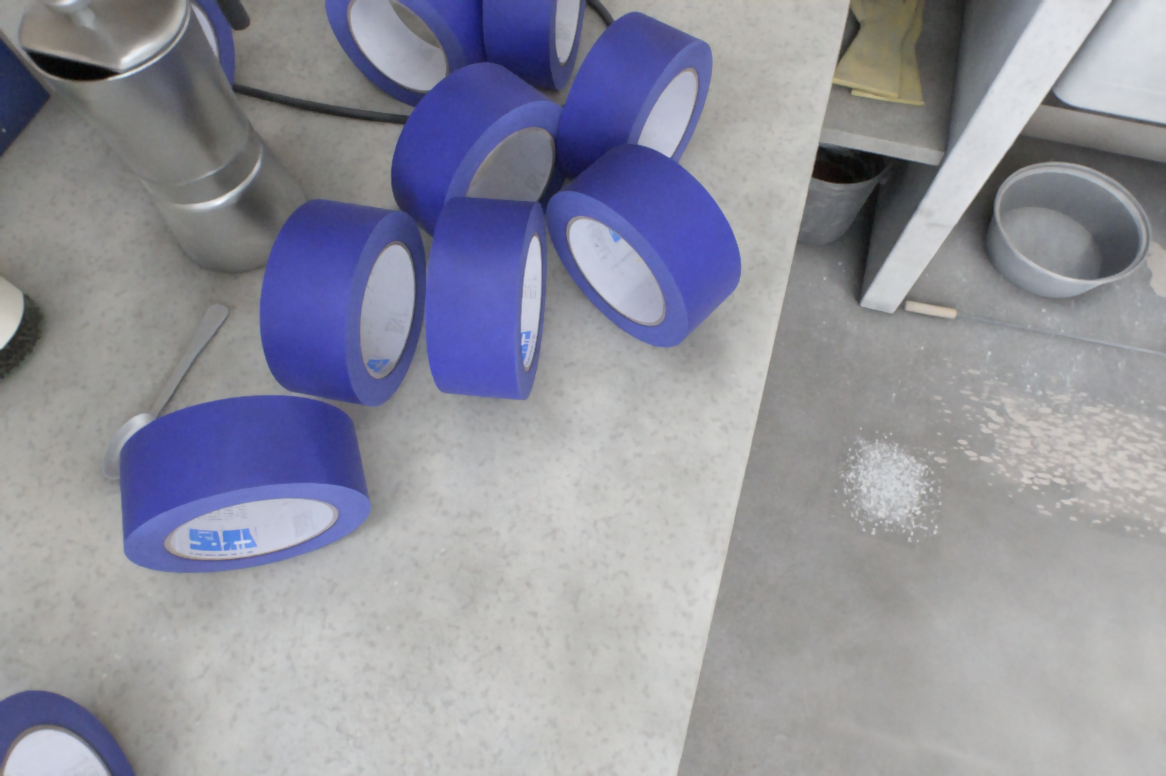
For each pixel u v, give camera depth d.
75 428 0.471
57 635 0.416
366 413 0.470
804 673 1.232
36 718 0.337
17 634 0.417
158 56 0.377
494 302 0.378
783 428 1.421
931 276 1.562
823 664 1.238
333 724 0.393
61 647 0.413
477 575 0.425
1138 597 1.272
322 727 0.392
